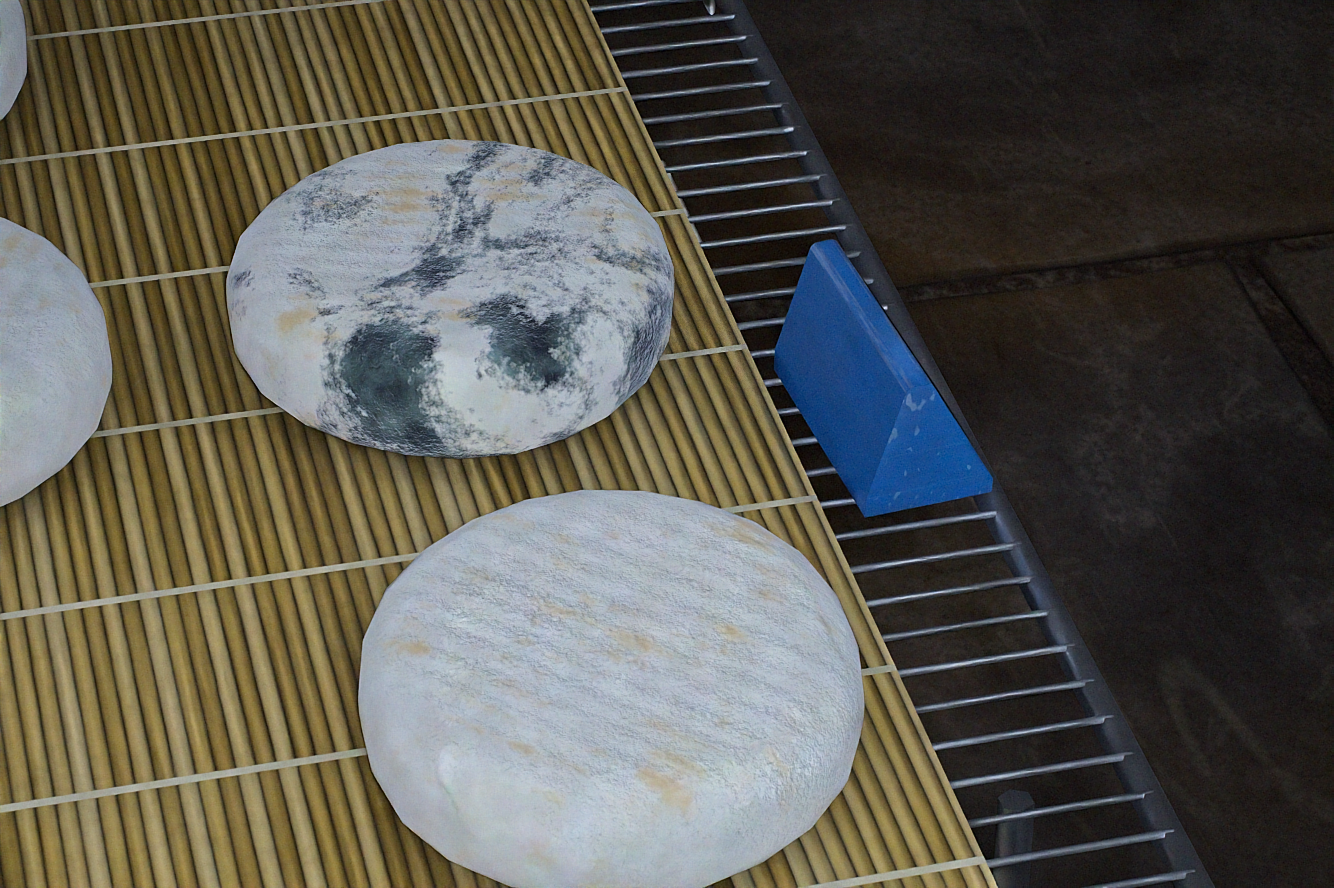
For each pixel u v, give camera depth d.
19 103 0.902
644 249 0.804
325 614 0.744
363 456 0.788
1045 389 2.324
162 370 0.812
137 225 0.859
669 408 0.806
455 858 0.674
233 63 0.921
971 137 2.571
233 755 0.708
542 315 0.780
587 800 0.660
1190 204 2.507
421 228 0.808
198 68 0.919
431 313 0.780
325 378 0.774
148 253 0.850
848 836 0.694
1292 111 2.612
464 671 0.685
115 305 0.832
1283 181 2.535
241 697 0.722
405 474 0.783
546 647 0.691
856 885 0.683
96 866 0.682
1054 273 2.445
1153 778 0.718
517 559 0.712
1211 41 2.690
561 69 0.923
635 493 0.731
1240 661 2.109
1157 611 2.144
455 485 0.781
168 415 0.798
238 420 0.797
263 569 0.755
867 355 0.781
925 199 2.503
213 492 0.776
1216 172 2.542
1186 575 2.172
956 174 2.530
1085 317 2.391
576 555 0.713
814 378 0.804
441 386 0.767
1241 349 2.366
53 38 0.929
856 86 2.623
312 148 0.889
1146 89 2.631
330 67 0.921
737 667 0.688
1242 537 2.204
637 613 0.700
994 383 2.328
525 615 0.698
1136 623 2.134
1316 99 2.627
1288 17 2.722
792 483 0.784
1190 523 2.214
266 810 0.696
